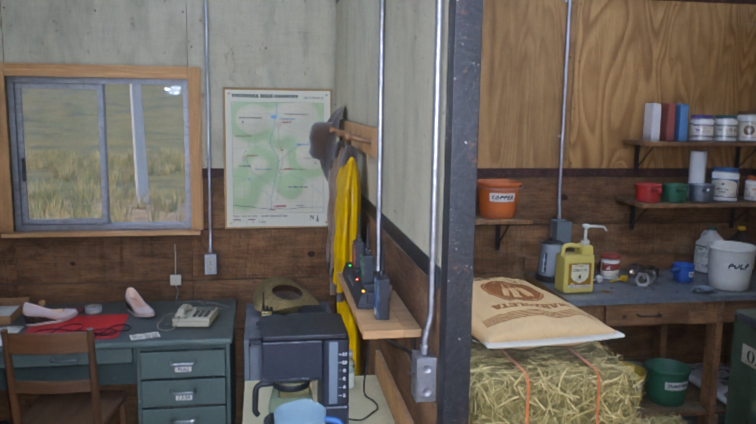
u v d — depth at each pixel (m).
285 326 1.926
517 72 4.020
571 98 4.095
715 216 4.358
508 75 4.014
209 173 3.809
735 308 3.778
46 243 3.745
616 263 4.005
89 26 3.619
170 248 3.852
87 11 3.607
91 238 3.778
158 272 3.861
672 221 4.315
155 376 3.251
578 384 1.717
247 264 3.934
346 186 2.630
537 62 4.030
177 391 3.279
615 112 4.151
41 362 3.159
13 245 3.719
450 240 1.532
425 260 1.741
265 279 3.864
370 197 2.649
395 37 2.122
